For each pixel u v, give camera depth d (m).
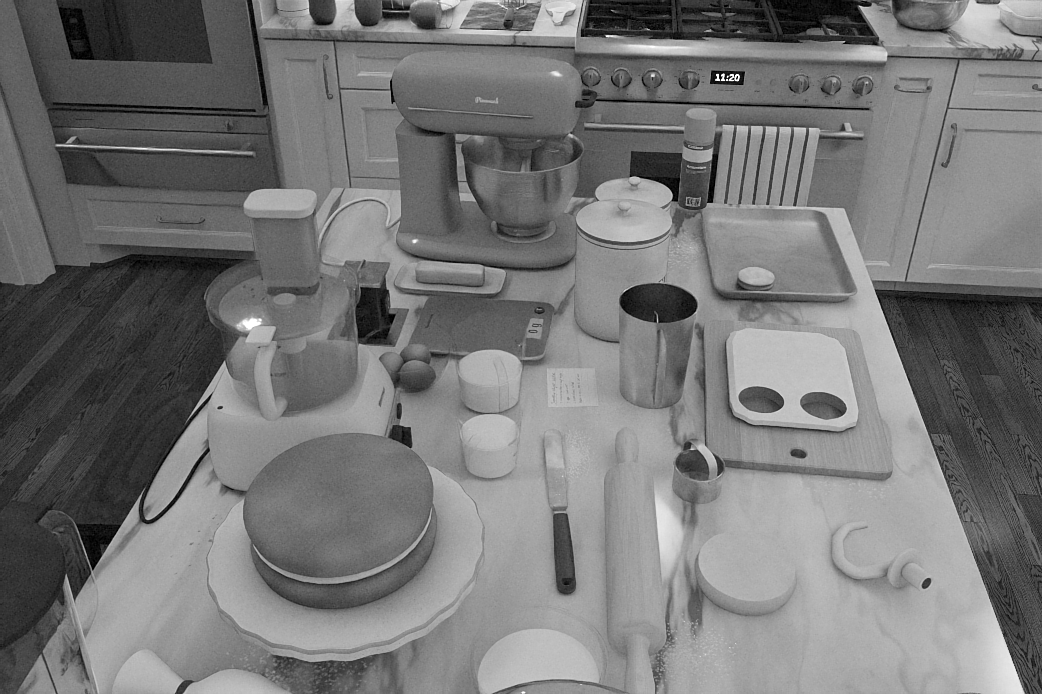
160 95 3.233
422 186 1.808
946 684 1.061
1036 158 3.104
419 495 1.031
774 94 2.990
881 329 1.644
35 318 3.398
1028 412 2.952
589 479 1.336
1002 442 2.836
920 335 3.301
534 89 1.658
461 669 1.078
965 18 3.166
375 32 3.063
